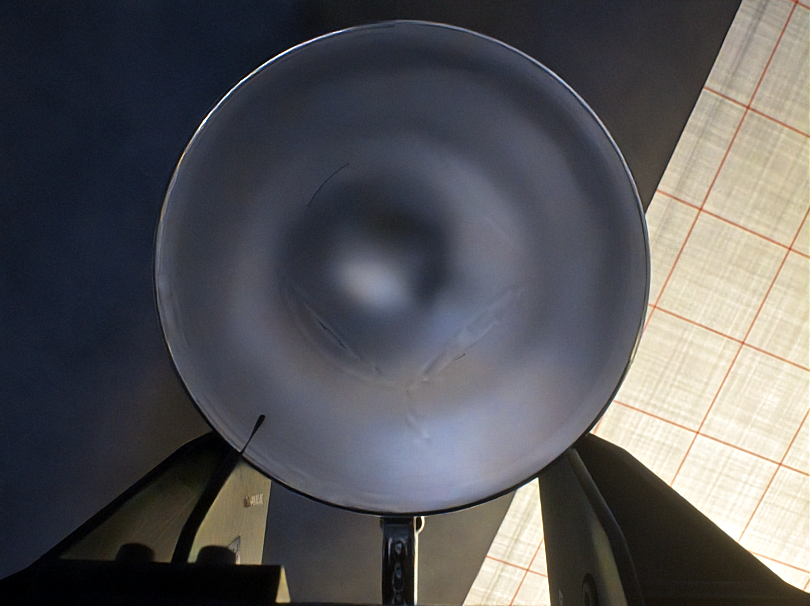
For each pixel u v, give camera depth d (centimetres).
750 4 30.4
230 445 10.5
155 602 5.1
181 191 10.4
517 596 36.1
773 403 34.5
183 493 10.8
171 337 10.4
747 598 8.4
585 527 9.2
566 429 10.6
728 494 35.4
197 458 10.8
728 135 31.5
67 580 5.7
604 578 8.2
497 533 35.2
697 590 8.5
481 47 9.8
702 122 31.4
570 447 10.2
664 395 34.1
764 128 31.6
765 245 32.7
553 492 11.2
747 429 34.7
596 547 8.6
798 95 31.3
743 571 8.9
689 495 35.3
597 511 8.7
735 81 31.0
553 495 11.2
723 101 31.2
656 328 33.3
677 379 33.9
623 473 10.5
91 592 5.6
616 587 7.8
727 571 9.2
